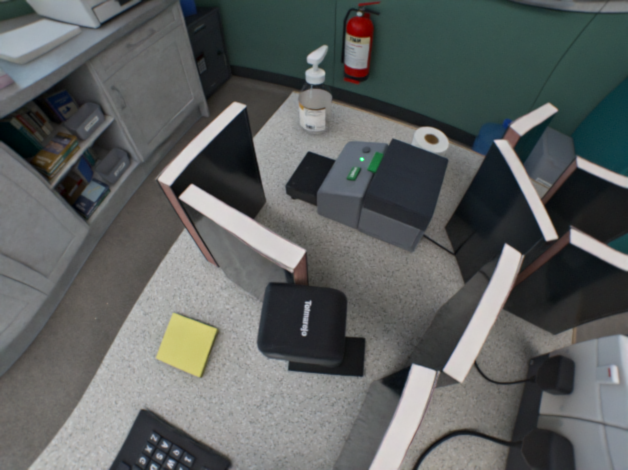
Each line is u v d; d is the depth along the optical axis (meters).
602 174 0.335
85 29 1.079
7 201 0.961
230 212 0.304
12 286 1.070
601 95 1.200
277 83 2.185
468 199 0.440
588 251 0.278
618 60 1.091
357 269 0.502
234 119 0.374
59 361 1.243
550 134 1.375
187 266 0.506
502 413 0.381
